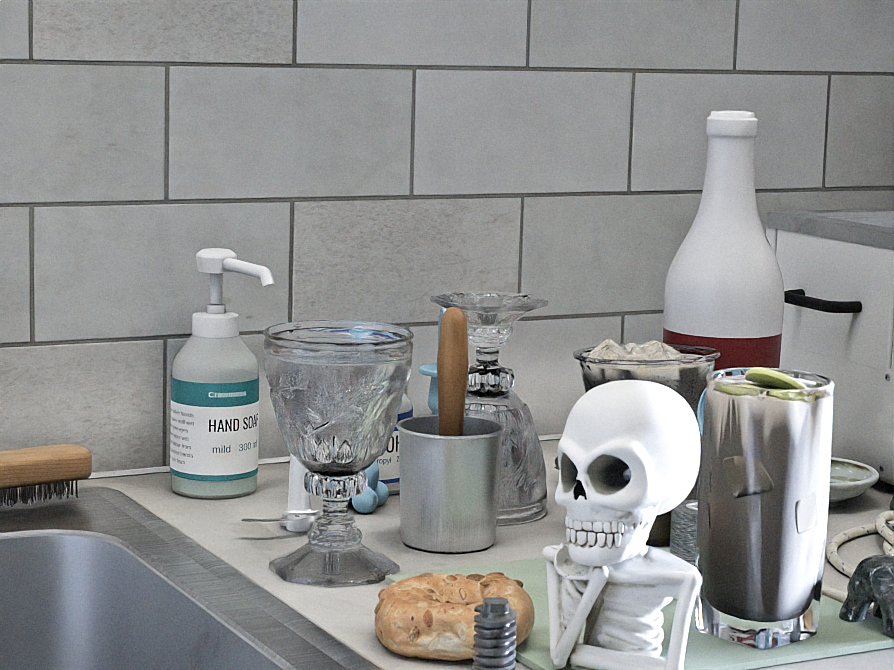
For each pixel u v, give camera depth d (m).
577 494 1.042
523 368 1.635
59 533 1.320
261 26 1.484
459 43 1.562
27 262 1.430
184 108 1.466
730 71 1.686
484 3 1.567
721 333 1.348
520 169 1.605
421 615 1.078
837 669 1.088
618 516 1.028
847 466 1.497
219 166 1.486
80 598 1.319
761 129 1.708
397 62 1.540
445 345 1.297
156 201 1.469
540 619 1.147
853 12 1.734
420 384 1.593
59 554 1.319
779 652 1.099
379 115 1.540
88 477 1.398
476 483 1.292
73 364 1.457
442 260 1.585
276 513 1.389
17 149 1.414
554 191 1.623
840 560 1.283
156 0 1.444
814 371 1.560
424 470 1.290
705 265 1.350
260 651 1.093
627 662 1.044
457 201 1.583
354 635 1.123
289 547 1.302
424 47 1.549
